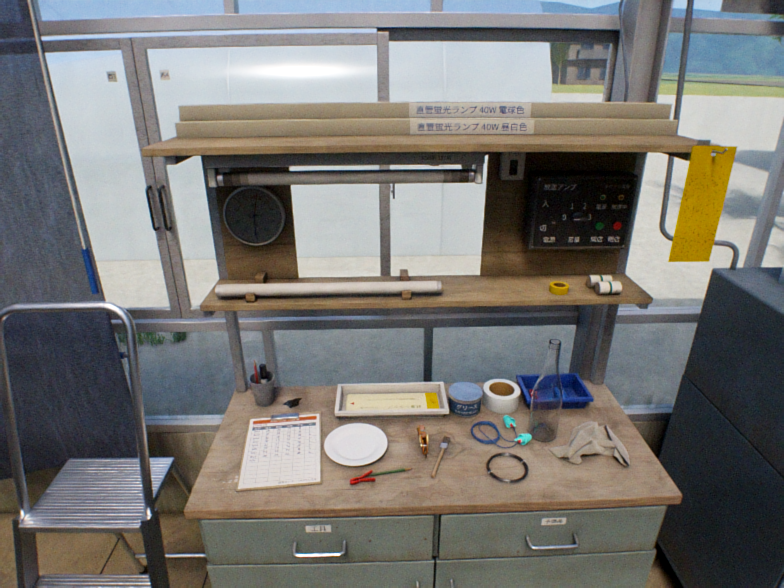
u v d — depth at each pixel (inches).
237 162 43.91
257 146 42.28
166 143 44.55
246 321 73.12
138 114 61.12
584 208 52.13
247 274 56.96
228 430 57.15
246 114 48.55
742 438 57.18
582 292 53.61
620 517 48.71
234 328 60.24
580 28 58.61
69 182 54.66
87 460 56.37
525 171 53.14
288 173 45.19
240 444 55.01
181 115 48.37
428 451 53.99
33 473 83.68
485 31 59.72
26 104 51.99
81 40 57.47
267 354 75.60
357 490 49.00
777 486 51.72
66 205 57.08
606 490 48.66
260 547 48.84
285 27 57.68
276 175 45.12
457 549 49.76
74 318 62.54
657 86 57.75
